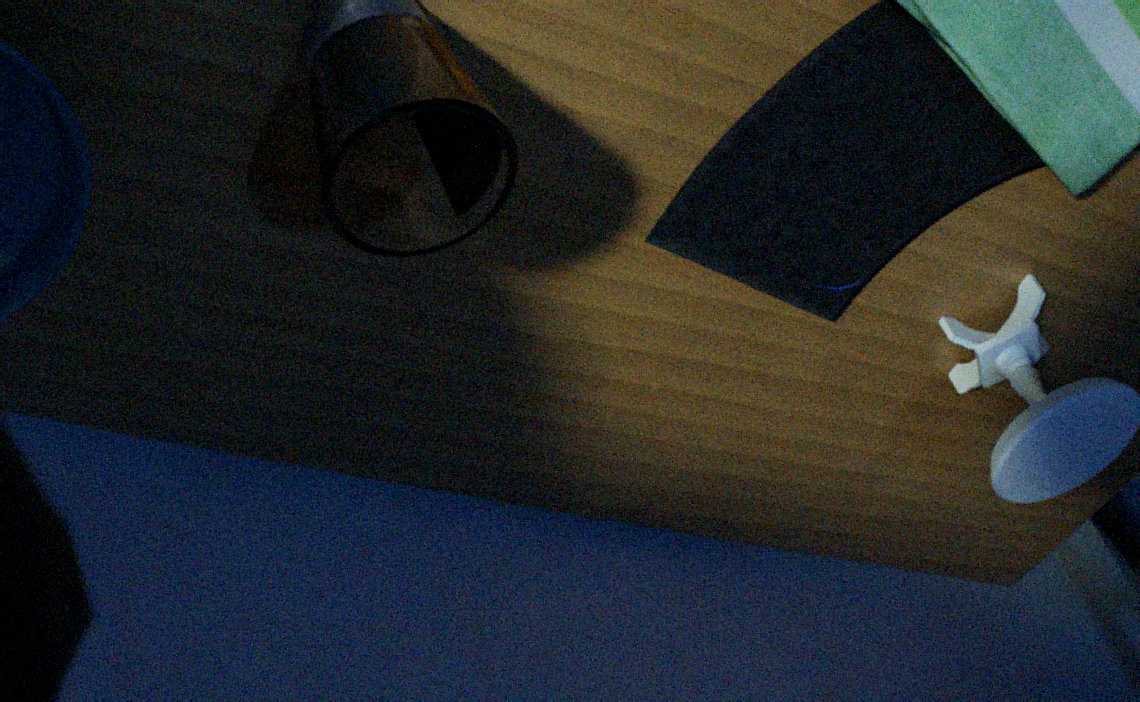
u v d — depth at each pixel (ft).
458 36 1.341
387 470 1.762
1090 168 1.668
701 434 1.910
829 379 1.913
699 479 1.984
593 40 1.393
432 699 1.620
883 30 1.493
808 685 2.048
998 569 2.477
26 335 1.431
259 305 1.504
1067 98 1.580
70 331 1.446
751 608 2.098
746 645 2.029
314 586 1.635
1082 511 2.427
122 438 1.616
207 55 1.269
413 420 1.711
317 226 1.453
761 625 2.083
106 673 1.390
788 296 1.754
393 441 1.727
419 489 1.857
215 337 1.516
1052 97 1.566
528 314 1.642
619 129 1.486
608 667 1.830
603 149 1.499
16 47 1.113
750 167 1.578
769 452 1.990
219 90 1.299
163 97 1.285
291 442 1.672
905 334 1.895
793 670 2.053
